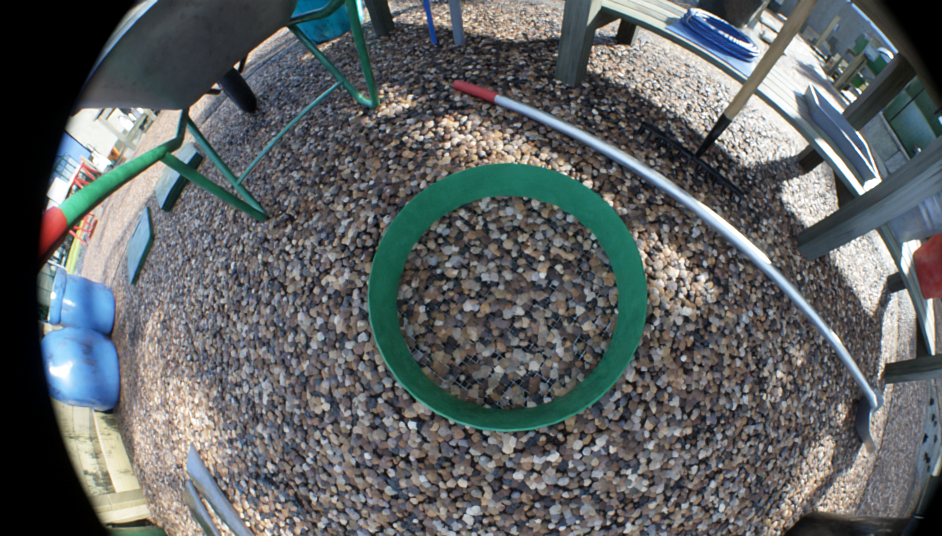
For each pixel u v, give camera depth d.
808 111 0.384
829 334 0.389
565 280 0.511
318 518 0.368
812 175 0.639
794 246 0.543
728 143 0.640
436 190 0.483
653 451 0.422
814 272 0.524
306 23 0.697
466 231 0.538
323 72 0.751
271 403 0.437
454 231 0.538
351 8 0.317
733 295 0.506
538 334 0.487
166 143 0.188
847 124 0.349
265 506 0.358
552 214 0.549
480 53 0.728
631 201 0.559
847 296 0.502
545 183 0.510
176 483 0.316
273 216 0.561
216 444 0.388
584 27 0.478
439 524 0.384
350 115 0.653
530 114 0.596
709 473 0.402
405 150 0.602
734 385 0.451
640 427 0.441
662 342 0.480
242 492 0.361
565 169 0.581
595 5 0.423
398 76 0.705
